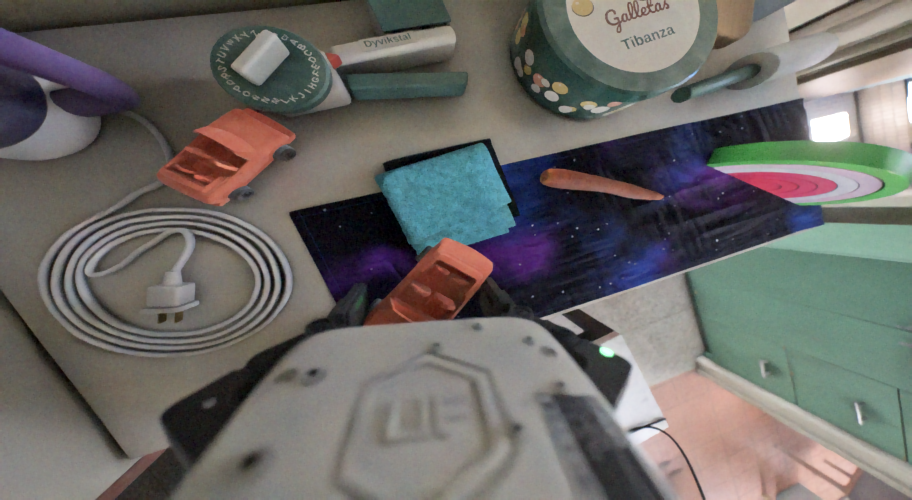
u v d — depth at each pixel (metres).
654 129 0.290
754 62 0.269
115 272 0.205
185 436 0.064
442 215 0.233
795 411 1.088
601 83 0.200
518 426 0.050
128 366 0.213
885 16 0.723
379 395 0.060
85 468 0.203
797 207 0.342
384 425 0.052
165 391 0.220
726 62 0.300
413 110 0.238
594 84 0.201
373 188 0.237
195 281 0.217
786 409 1.113
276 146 0.197
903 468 0.848
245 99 0.172
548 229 0.274
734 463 1.617
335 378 0.064
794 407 1.104
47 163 0.191
